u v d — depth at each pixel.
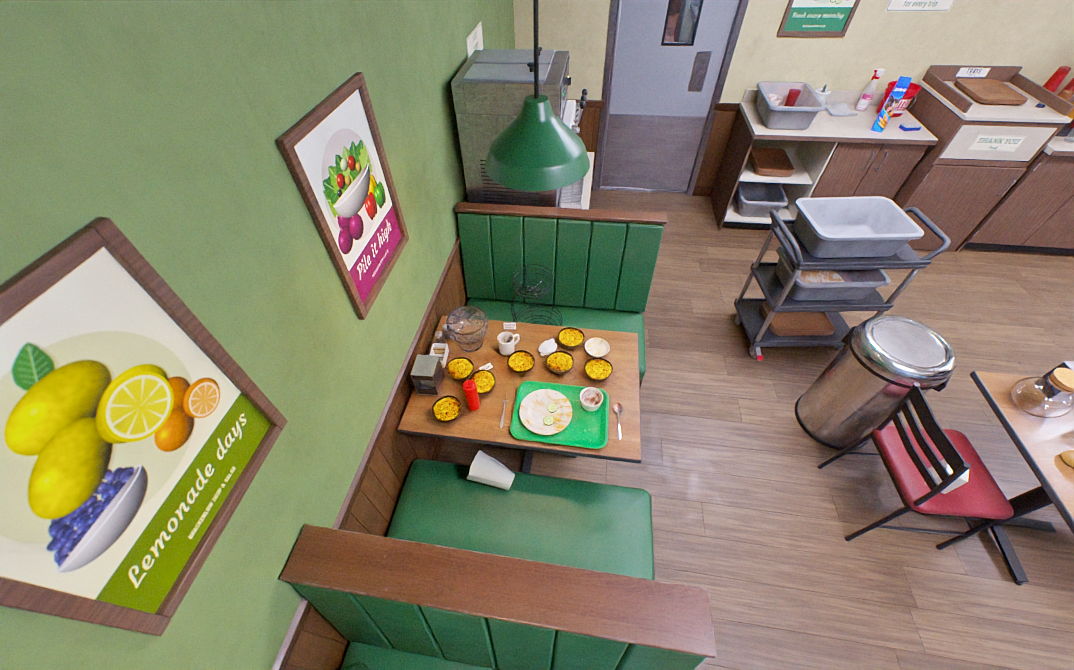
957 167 3.133
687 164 4.164
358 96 1.340
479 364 2.060
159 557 0.819
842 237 2.220
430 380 1.861
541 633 1.132
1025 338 2.997
